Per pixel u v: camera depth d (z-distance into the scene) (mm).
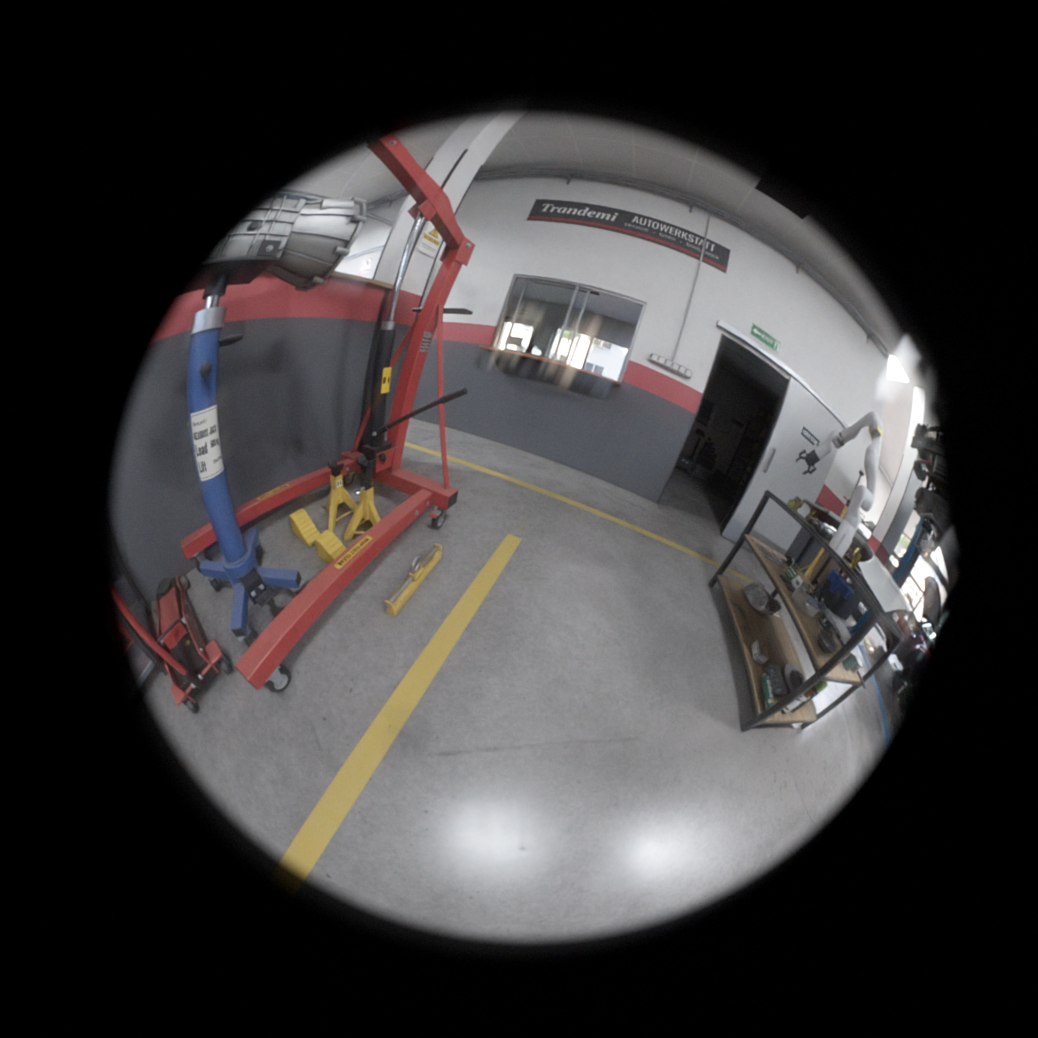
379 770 418
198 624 388
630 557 1660
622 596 1324
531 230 1570
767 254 821
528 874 235
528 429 2761
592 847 322
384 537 944
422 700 658
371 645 749
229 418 562
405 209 663
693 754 607
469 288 2100
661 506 2688
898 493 925
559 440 2726
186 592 419
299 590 698
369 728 514
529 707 738
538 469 2513
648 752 628
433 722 609
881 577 339
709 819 342
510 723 674
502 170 921
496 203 1373
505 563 1312
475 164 475
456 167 436
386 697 621
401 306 1146
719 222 840
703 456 5041
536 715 717
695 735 682
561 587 1273
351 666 655
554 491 2183
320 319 763
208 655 305
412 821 319
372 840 220
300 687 505
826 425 1496
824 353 1134
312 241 208
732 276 1232
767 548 1313
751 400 4121
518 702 746
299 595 582
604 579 1406
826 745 425
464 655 846
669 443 2394
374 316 1079
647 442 2464
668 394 2172
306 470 1196
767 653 897
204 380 212
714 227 920
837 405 1330
